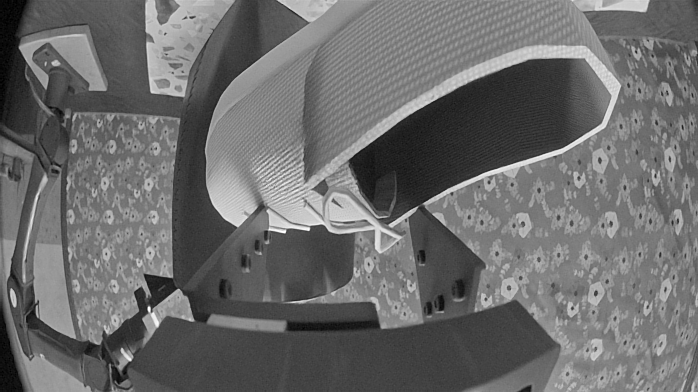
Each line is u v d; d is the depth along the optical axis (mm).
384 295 517
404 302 478
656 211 136
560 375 242
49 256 295
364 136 75
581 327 229
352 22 93
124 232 421
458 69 59
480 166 107
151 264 485
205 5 217
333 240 297
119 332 217
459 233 398
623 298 177
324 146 83
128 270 423
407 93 68
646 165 152
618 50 169
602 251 215
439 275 93
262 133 106
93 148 332
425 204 121
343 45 92
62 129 132
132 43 212
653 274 133
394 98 70
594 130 63
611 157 204
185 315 555
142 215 470
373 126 73
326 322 55
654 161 138
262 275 112
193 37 267
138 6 159
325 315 57
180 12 209
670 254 105
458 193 400
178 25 230
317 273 269
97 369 156
